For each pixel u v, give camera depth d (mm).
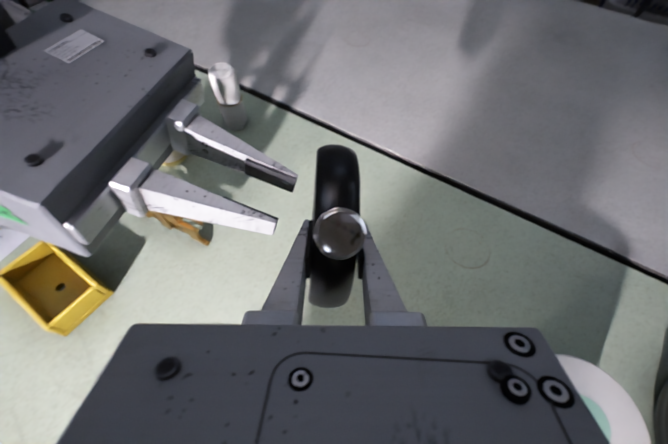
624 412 290
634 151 598
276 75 683
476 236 500
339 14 808
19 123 148
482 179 556
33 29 175
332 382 84
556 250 491
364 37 761
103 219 169
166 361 87
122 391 82
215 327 98
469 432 74
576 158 586
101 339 412
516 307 446
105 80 171
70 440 73
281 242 487
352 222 139
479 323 434
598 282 467
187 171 550
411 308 442
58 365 396
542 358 90
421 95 662
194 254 474
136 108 169
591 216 524
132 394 81
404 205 526
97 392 82
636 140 612
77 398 379
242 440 73
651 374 407
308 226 178
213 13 797
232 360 89
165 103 192
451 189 544
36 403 376
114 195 170
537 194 543
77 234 155
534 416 77
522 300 451
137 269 460
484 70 709
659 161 587
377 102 649
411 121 624
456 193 540
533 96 669
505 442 73
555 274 472
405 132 608
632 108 657
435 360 89
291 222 505
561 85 689
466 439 73
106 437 73
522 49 751
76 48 176
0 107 149
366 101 649
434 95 663
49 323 386
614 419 287
